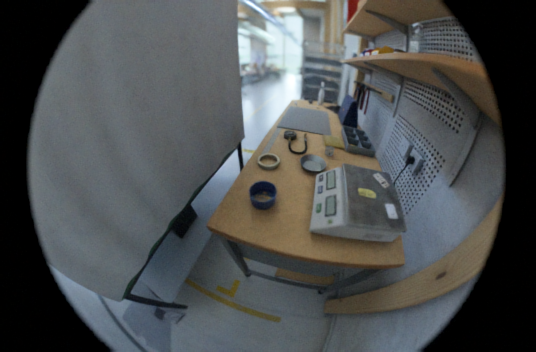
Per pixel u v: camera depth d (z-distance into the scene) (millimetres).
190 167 678
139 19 181
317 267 519
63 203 102
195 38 440
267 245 381
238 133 1087
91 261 162
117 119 278
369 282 519
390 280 370
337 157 704
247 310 754
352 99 911
